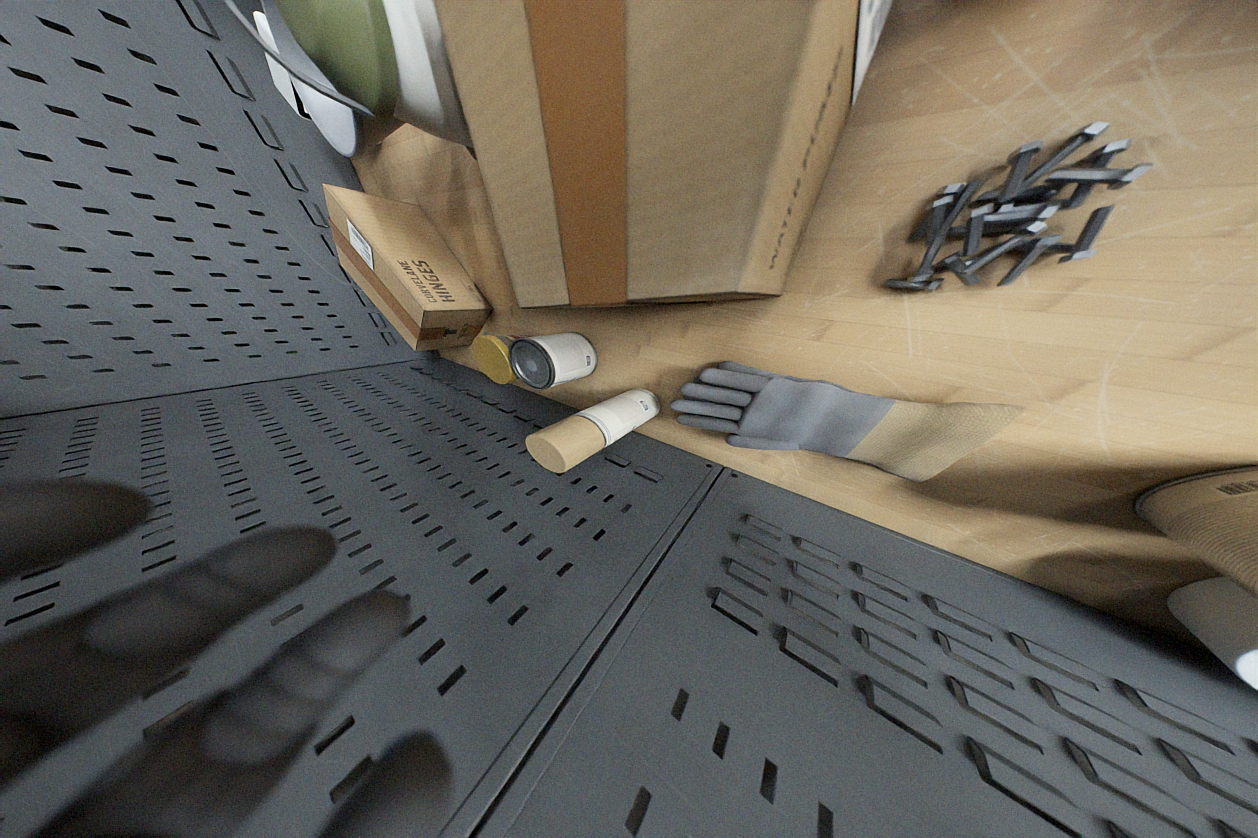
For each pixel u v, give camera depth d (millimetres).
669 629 185
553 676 159
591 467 338
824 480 293
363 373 561
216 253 382
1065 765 142
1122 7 102
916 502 253
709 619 192
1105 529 191
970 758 142
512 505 273
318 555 59
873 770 136
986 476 212
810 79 88
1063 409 169
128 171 341
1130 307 137
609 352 359
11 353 319
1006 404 167
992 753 143
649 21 88
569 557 227
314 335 504
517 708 146
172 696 141
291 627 170
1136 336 141
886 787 131
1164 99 107
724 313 248
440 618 181
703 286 127
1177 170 113
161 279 362
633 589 207
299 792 118
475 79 129
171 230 349
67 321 332
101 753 123
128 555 202
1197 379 139
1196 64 101
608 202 127
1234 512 137
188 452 307
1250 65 97
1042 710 162
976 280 153
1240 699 174
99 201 308
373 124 234
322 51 149
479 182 314
